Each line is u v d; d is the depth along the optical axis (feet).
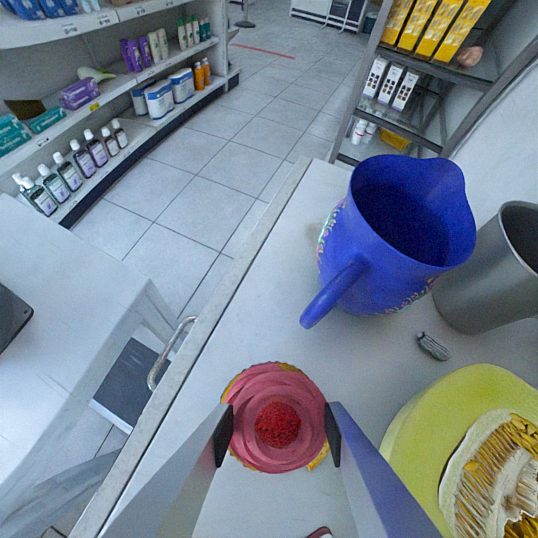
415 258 0.727
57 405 0.729
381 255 0.474
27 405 0.716
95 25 3.000
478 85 2.133
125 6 3.264
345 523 0.526
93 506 0.507
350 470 0.237
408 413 0.465
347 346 0.749
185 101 5.440
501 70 2.334
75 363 0.802
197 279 3.895
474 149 2.299
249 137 5.647
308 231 0.935
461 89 3.171
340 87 7.597
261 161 5.265
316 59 8.801
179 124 5.689
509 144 1.764
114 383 2.374
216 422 0.336
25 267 0.948
